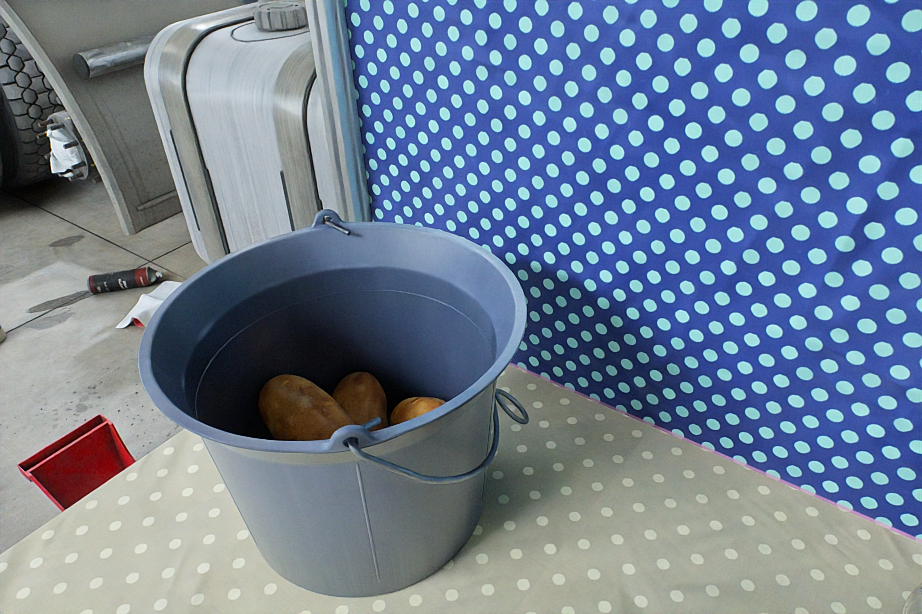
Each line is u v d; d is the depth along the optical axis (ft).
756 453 2.299
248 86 4.331
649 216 2.118
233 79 4.405
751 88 1.761
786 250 1.907
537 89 2.146
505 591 2.013
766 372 2.129
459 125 2.406
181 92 4.693
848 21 1.565
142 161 5.859
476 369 2.247
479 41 2.192
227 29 4.735
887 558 2.047
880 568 2.021
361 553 1.862
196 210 5.343
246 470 1.697
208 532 2.230
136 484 2.409
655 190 2.064
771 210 1.879
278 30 4.623
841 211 1.770
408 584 2.025
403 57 2.414
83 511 2.322
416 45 2.354
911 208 1.668
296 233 2.280
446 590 2.024
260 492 1.743
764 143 1.806
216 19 4.879
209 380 2.075
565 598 1.987
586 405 2.634
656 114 1.948
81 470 5.544
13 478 5.836
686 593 1.983
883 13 1.519
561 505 2.256
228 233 5.272
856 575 2.006
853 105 1.639
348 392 2.389
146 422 6.325
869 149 1.663
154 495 2.365
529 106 2.194
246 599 2.029
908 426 1.934
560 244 2.384
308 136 4.139
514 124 2.262
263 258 2.233
